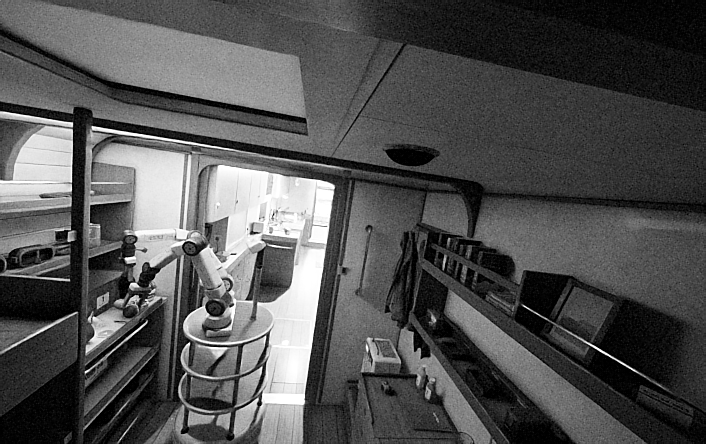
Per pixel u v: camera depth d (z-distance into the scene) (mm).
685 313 630
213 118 739
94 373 1548
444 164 960
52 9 351
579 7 128
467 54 176
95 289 1568
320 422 2141
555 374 917
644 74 171
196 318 1771
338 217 2081
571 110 332
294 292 4548
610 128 371
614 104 298
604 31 138
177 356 2076
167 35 375
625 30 136
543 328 847
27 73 537
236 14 226
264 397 2297
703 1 134
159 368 2082
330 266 2131
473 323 1374
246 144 1243
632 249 749
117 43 428
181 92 666
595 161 574
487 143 561
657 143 403
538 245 1053
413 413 1418
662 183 672
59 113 1128
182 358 1697
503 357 1151
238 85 545
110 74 605
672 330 648
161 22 258
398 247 2193
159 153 1859
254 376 1938
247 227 4108
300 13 157
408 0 135
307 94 405
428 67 279
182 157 1882
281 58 393
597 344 686
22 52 464
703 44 140
